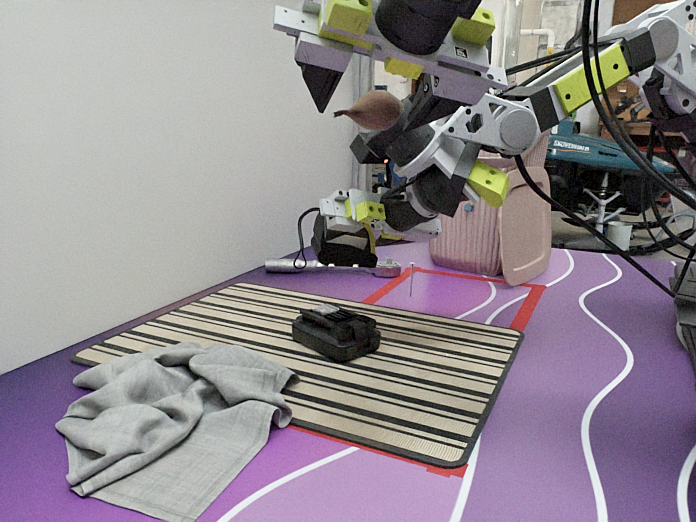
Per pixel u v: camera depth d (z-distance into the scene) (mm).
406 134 600
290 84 1120
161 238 853
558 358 719
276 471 487
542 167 1089
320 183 1287
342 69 446
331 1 398
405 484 473
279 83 1085
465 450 515
